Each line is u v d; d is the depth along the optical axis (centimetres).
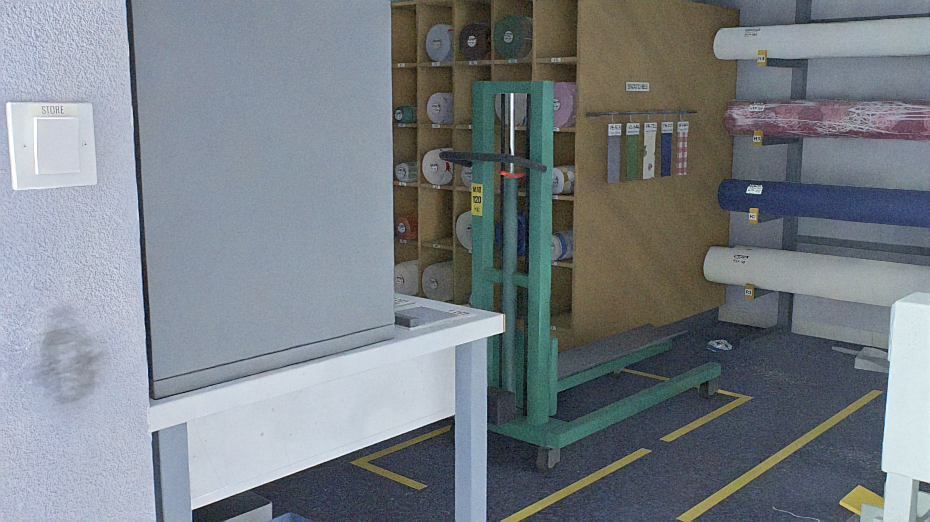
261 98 118.5
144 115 106.9
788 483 304.8
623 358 376.1
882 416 369.5
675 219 472.9
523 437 314.5
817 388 405.3
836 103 431.1
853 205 426.1
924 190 449.6
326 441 141.4
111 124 99.4
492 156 290.9
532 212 304.9
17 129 91.4
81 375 100.2
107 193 100.0
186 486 116.3
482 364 156.9
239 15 114.7
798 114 439.7
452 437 336.3
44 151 93.1
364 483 304.3
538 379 312.2
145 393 106.1
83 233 98.5
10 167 92.2
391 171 136.8
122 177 101.0
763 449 334.4
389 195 137.1
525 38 412.7
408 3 460.5
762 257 463.3
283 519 192.8
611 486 302.2
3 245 92.6
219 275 116.9
